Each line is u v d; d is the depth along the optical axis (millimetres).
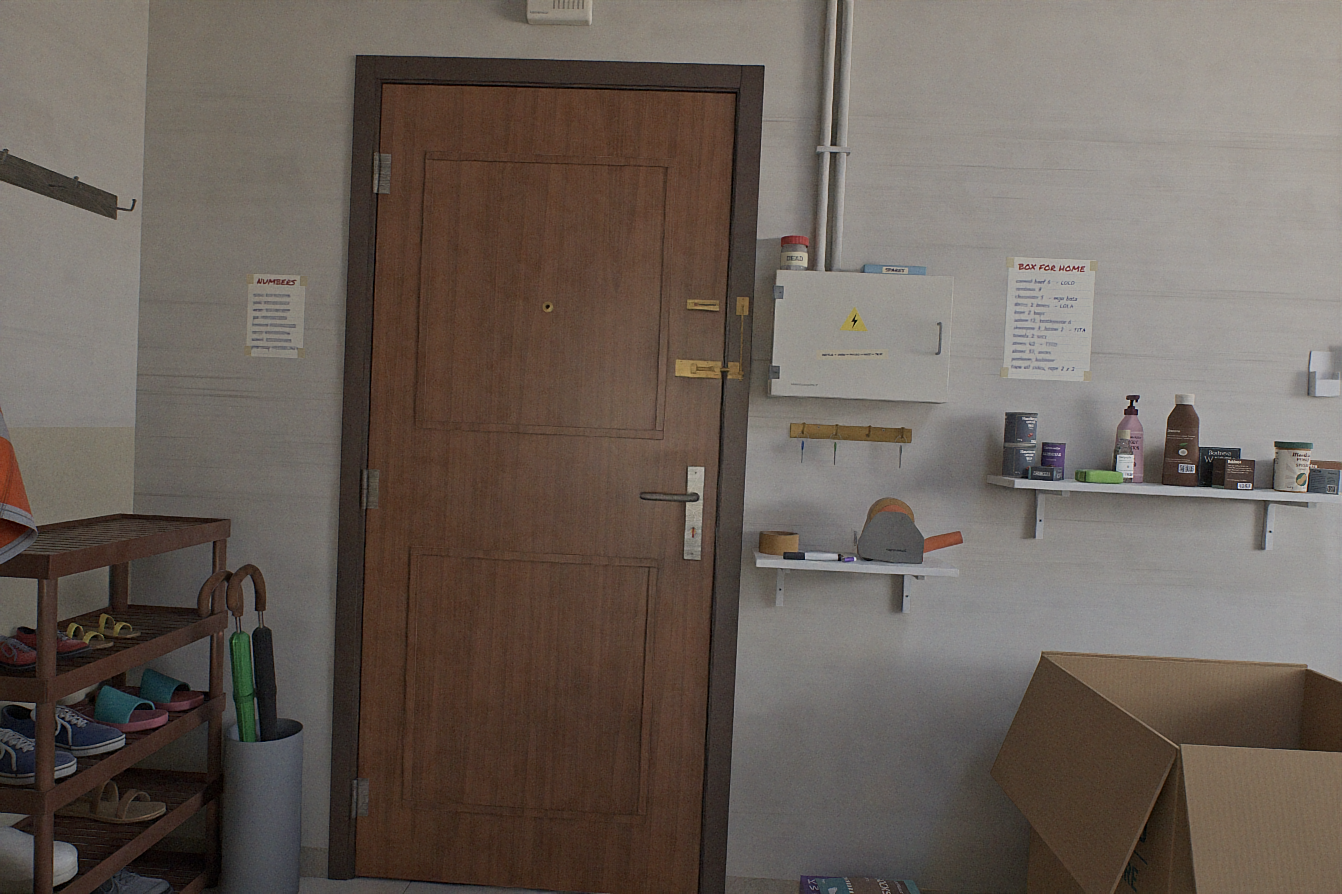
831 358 2117
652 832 2264
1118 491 1990
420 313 2249
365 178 2238
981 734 2217
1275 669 1998
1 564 1612
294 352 2267
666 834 2262
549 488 2251
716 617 2230
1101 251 2171
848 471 2214
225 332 2275
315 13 2241
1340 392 2155
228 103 2258
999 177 2177
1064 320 2179
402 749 2287
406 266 2251
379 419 2265
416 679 2280
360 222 2242
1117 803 1525
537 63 2211
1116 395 2179
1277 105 2143
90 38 2055
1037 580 2201
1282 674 1997
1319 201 2145
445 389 2255
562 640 2260
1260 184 2150
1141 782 1485
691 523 2231
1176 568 2185
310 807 2300
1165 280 2166
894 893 2109
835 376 2118
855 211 2195
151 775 2241
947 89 2177
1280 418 2163
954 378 2196
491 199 2237
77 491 2089
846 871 2242
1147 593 2189
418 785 2287
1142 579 2189
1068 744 1755
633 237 2223
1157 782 1444
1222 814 1392
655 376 2231
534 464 2251
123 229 2208
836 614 2225
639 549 2245
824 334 2117
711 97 2205
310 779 2298
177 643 2018
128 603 2297
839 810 2239
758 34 2194
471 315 2247
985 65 2171
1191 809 1396
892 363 2111
